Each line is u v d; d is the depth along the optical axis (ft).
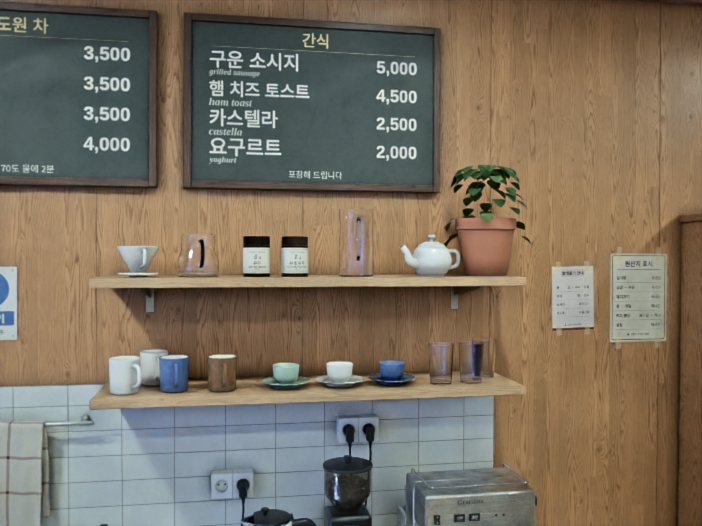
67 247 6.618
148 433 6.736
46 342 6.595
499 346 7.411
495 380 6.776
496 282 6.424
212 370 6.145
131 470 6.712
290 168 6.905
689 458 7.580
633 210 7.672
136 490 6.723
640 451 7.727
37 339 6.580
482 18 7.329
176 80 6.778
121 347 6.719
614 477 7.675
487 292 7.379
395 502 7.189
